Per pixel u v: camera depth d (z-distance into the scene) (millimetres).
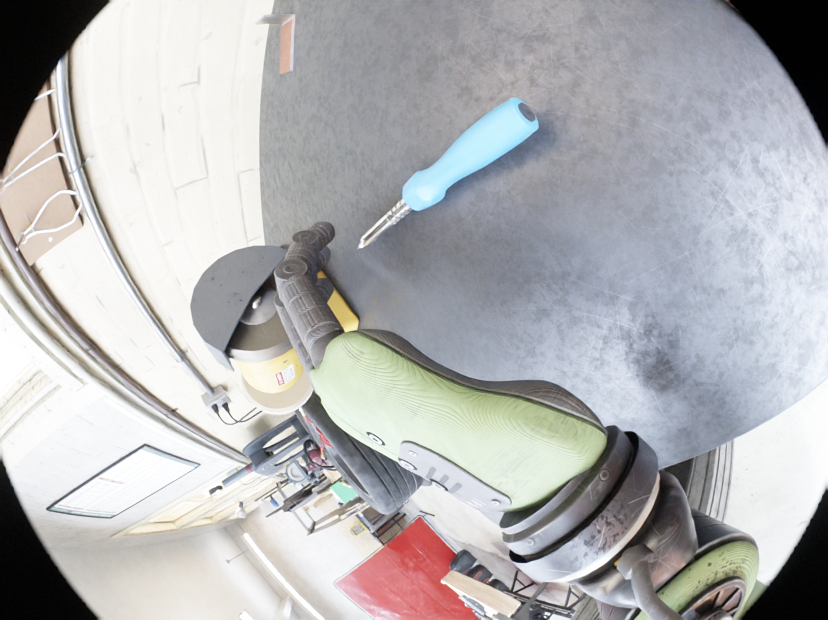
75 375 359
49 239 187
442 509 3371
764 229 65
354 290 390
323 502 5609
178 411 867
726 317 98
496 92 142
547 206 159
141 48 142
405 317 327
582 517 60
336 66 219
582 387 194
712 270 98
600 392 183
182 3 128
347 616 4040
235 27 233
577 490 66
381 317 367
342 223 339
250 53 294
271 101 344
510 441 74
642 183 111
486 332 245
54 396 305
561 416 75
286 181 412
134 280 433
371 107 218
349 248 352
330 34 199
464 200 202
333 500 5709
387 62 181
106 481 649
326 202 346
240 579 3179
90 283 330
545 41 102
